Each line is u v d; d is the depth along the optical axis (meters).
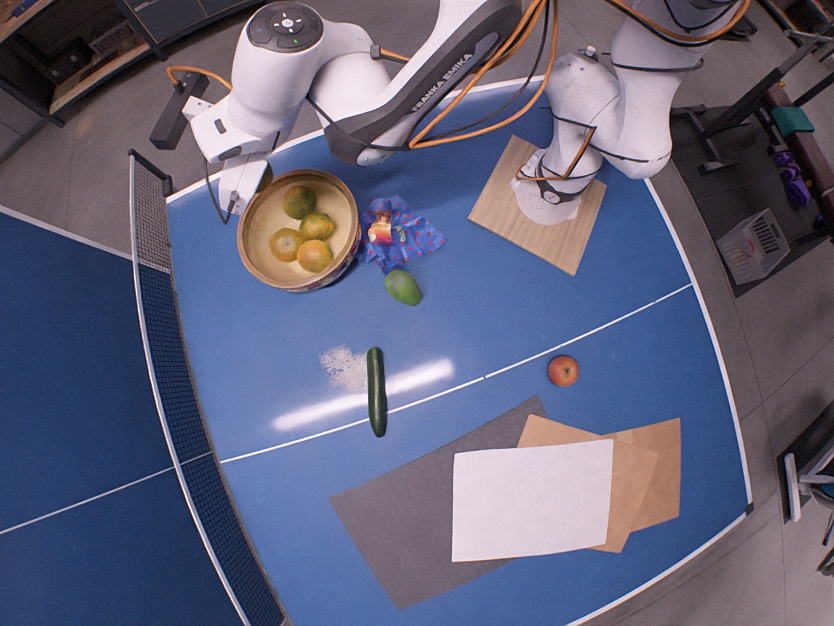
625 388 0.721
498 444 0.703
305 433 0.711
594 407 0.715
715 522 0.650
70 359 0.622
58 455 0.499
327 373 0.733
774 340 1.473
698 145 1.680
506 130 0.832
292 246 0.709
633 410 0.712
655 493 0.671
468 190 0.802
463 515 0.676
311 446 0.707
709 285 1.532
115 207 1.642
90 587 0.420
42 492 0.425
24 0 0.911
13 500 0.357
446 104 0.847
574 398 0.720
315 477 0.695
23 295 0.521
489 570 0.652
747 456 1.366
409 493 0.687
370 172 0.811
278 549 0.663
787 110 1.220
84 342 0.684
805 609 1.124
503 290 0.761
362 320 0.752
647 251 0.776
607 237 0.782
